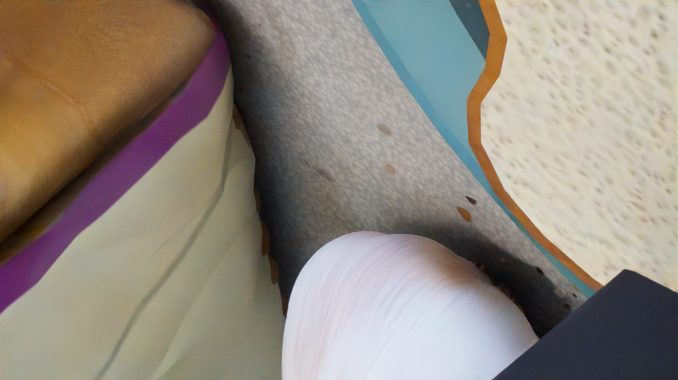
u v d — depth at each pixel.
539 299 0.289
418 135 0.279
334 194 0.320
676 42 0.153
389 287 0.270
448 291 0.269
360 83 0.281
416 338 0.266
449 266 0.275
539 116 0.181
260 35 0.295
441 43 0.222
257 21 0.292
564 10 0.163
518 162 0.191
